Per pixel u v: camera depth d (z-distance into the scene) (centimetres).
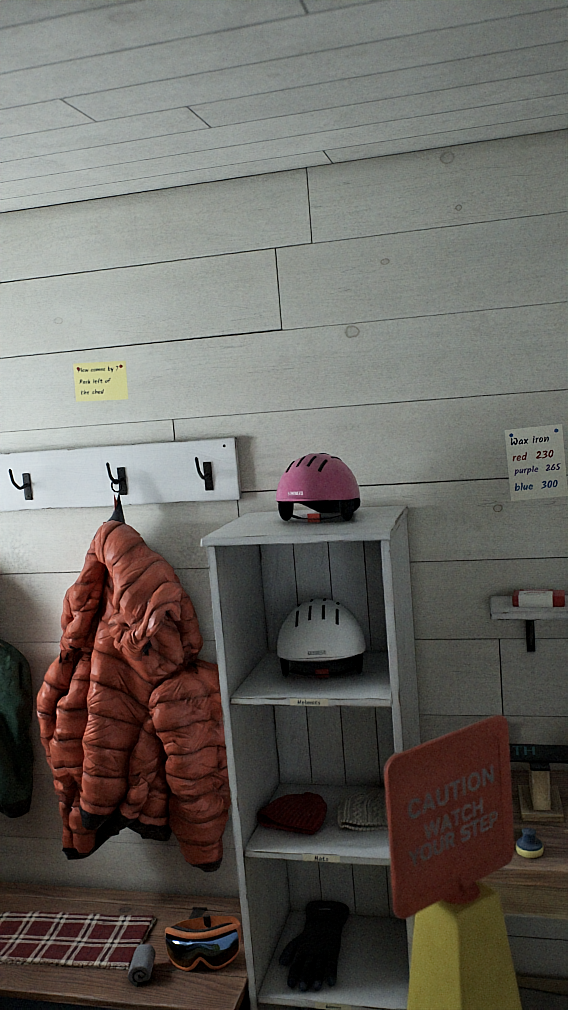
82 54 128.7
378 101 161.1
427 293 202.1
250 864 200.1
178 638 218.5
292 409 214.1
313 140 182.9
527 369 199.2
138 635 200.3
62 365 227.2
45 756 246.6
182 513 225.3
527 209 194.0
